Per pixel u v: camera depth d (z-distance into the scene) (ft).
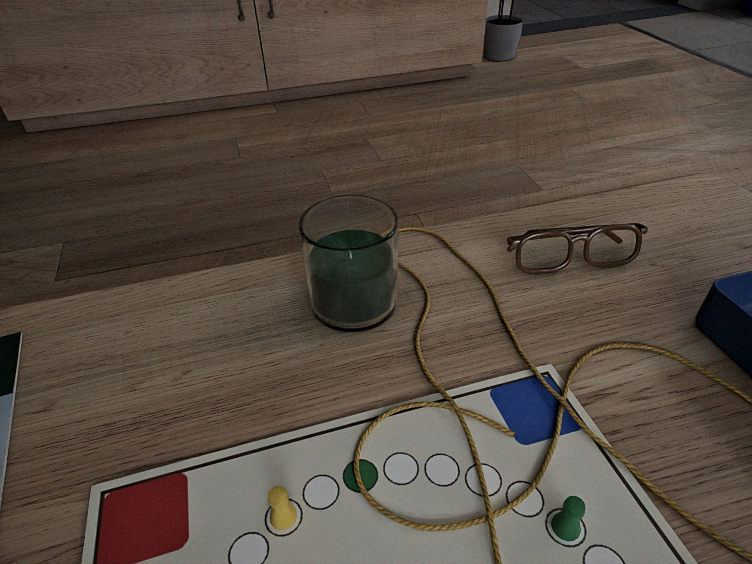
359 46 6.014
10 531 1.105
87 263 4.025
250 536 1.072
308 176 4.953
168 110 6.009
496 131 5.577
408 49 6.197
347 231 1.563
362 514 1.099
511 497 1.121
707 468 1.174
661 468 1.175
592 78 6.609
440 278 1.674
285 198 4.670
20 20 5.011
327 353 1.446
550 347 1.446
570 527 1.035
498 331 1.495
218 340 1.492
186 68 5.646
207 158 5.259
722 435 1.235
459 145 5.359
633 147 5.229
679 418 1.270
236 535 1.074
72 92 5.489
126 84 5.581
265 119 5.928
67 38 5.194
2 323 1.564
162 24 5.340
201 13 5.375
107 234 4.306
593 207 1.958
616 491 1.127
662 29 7.957
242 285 1.669
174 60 5.567
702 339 1.458
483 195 4.636
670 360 1.404
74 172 5.087
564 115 5.827
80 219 4.478
